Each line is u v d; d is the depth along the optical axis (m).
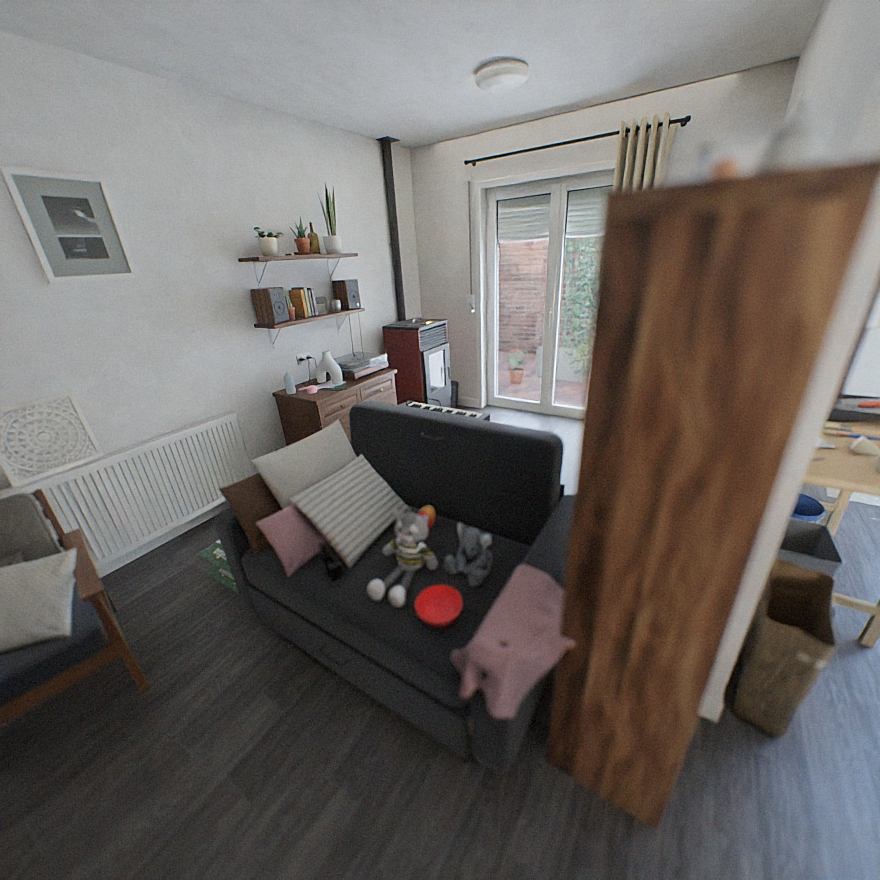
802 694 1.269
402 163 3.805
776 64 2.430
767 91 2.490
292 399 2.931
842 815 1.195
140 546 2.471
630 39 2.054
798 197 0.547
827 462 1.590
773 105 2.498
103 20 1.643
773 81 2.461
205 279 2.518
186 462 2.527
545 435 1.669
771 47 2.236
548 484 1.651
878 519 2.407
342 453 2.007
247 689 1.657
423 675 1.269
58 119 1.856
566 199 3.421
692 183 0.600
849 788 1.252
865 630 1.671
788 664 1.264
